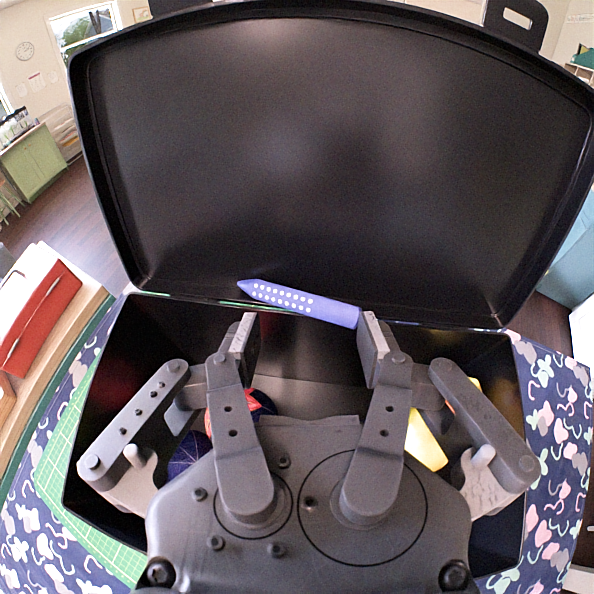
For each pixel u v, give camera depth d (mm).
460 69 76
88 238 1631
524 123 83
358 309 149
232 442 59
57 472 214
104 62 83
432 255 150
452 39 66
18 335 291
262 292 171
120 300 371
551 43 1259
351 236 150
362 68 87
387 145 111
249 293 175
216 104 105
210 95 102
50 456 224
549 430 242
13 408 274
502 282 153
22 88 1459
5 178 1863
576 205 93
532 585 115
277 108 105
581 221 897
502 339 159
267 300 171
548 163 92
